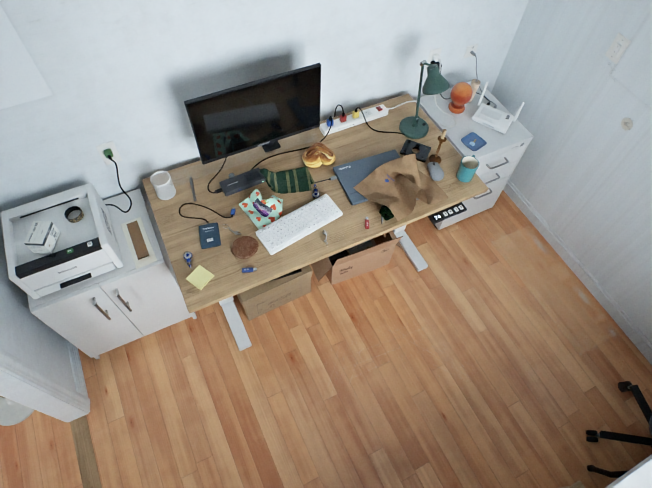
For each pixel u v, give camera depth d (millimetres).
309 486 2033
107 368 2280
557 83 2308
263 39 1773
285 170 2052
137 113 1777
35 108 1570
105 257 1749
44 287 1723
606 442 2173
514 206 2924
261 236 1834
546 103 2421
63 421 2138
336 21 1861
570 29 2125
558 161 2493
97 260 1741
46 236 1646
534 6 2259
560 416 2233
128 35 1521
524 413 2236
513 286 2613
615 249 2356
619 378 2344
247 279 1754
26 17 1336
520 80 2527
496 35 2381
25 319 1890
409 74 2318
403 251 2713
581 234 2533
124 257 1876
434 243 2751
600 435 2114
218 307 2480
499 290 2596
